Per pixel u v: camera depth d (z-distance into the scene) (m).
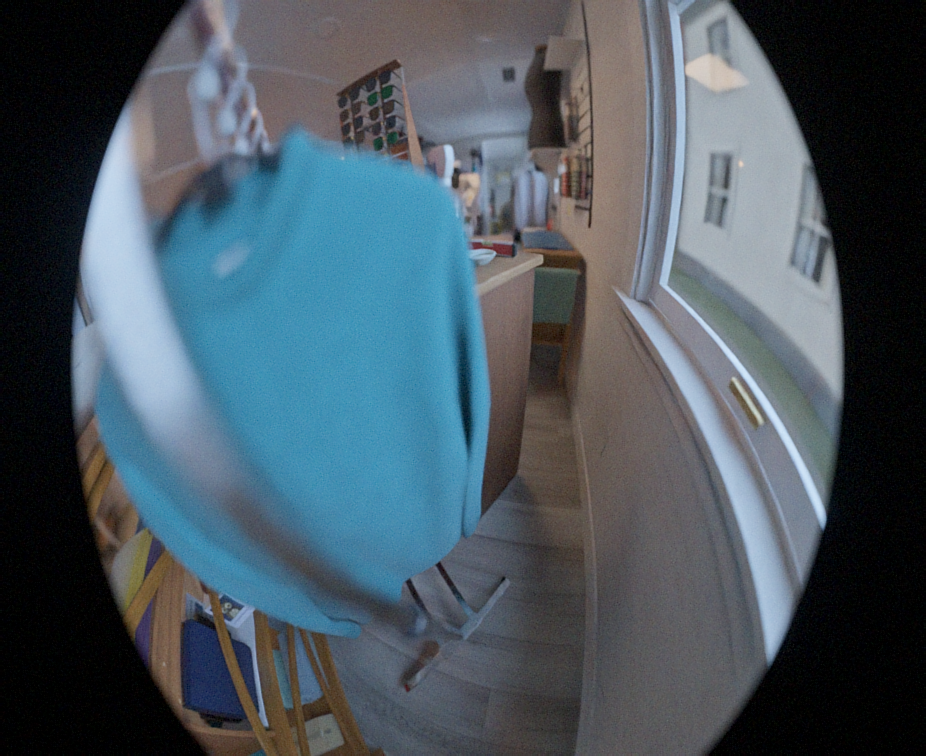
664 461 0.381
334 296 0.164
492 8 0.718
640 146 0.398
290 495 0.188
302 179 0.114
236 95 0.091
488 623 0.674
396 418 0.261
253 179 0.100
